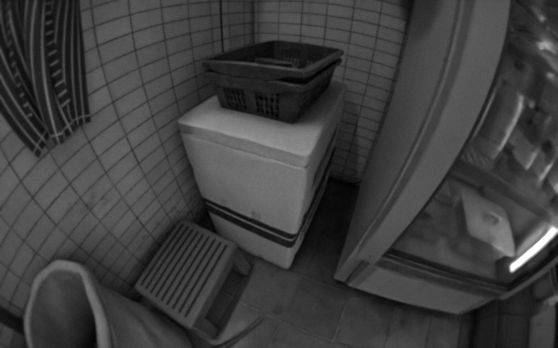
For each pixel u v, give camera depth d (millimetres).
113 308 263
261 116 456
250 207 559
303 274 760
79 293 299
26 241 189
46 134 207
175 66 502
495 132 241
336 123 660
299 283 733
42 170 229
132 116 438
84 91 266
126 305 325
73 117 268
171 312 435
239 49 483
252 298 685
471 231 384
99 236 420
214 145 449
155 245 662
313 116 467
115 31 280
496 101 222
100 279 428
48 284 210
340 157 1031
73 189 322
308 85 354
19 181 170
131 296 568
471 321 521
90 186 370
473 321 518
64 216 303
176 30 438
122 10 262
